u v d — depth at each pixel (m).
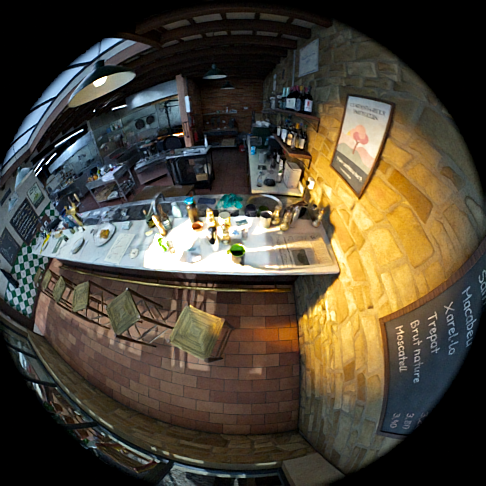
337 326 0.822
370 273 0.585
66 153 2.939
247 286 1.867
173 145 3.864
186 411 0.942
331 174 0.915
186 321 0.964
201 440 0.608
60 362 0.694
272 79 1.956
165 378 1.167
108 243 1.021
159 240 0.971
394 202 0.409
